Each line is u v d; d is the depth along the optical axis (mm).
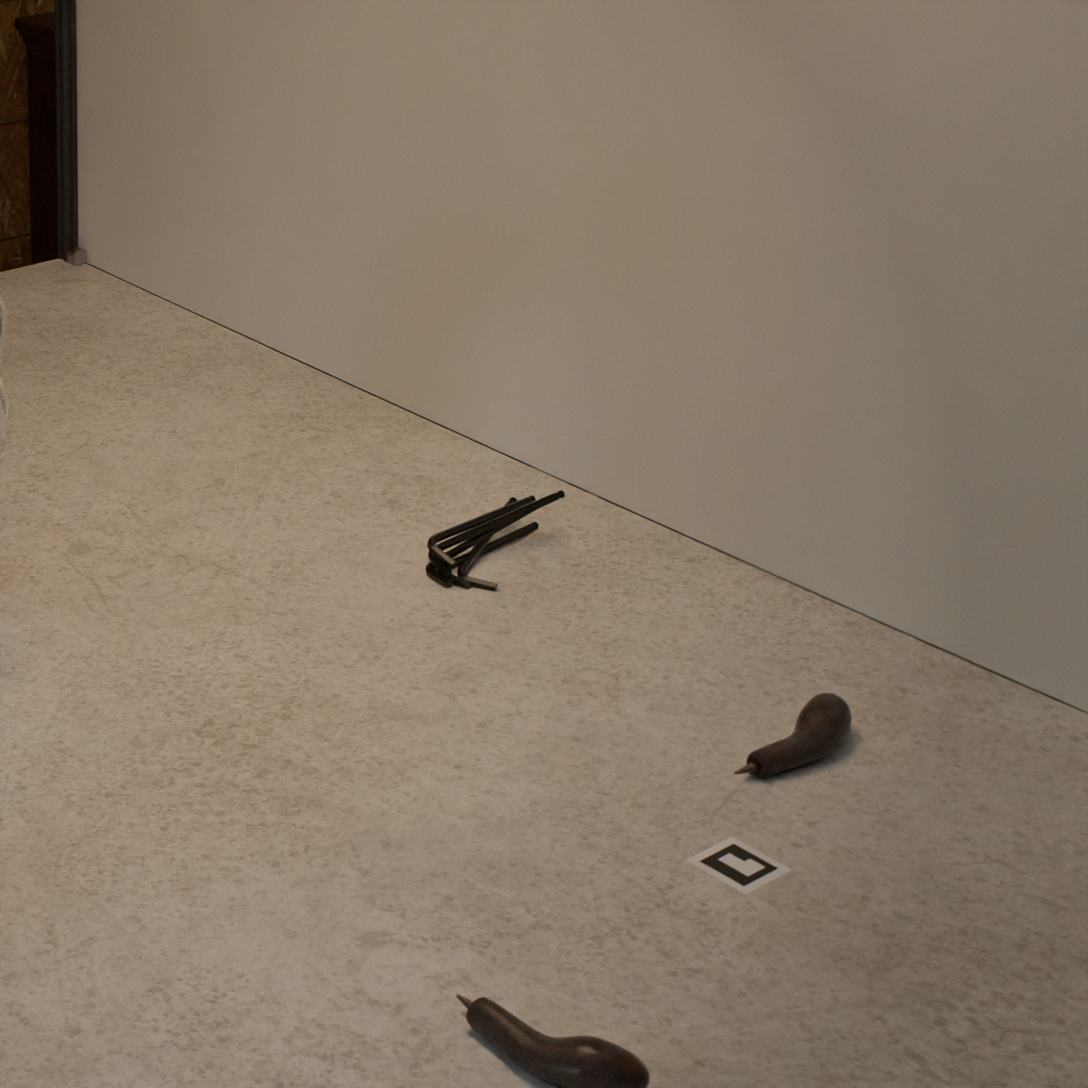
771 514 1803
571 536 1893
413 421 2140
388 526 1919
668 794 1513
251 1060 1259
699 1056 1260
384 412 2163
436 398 2124
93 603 1792
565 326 1946
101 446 2098
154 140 2424
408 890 1411
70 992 1319
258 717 1617
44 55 3346
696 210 1785
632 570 1830
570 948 1353
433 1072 1248
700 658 1689
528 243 1959
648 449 1900
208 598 1797
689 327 1823
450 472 2024
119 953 1354
